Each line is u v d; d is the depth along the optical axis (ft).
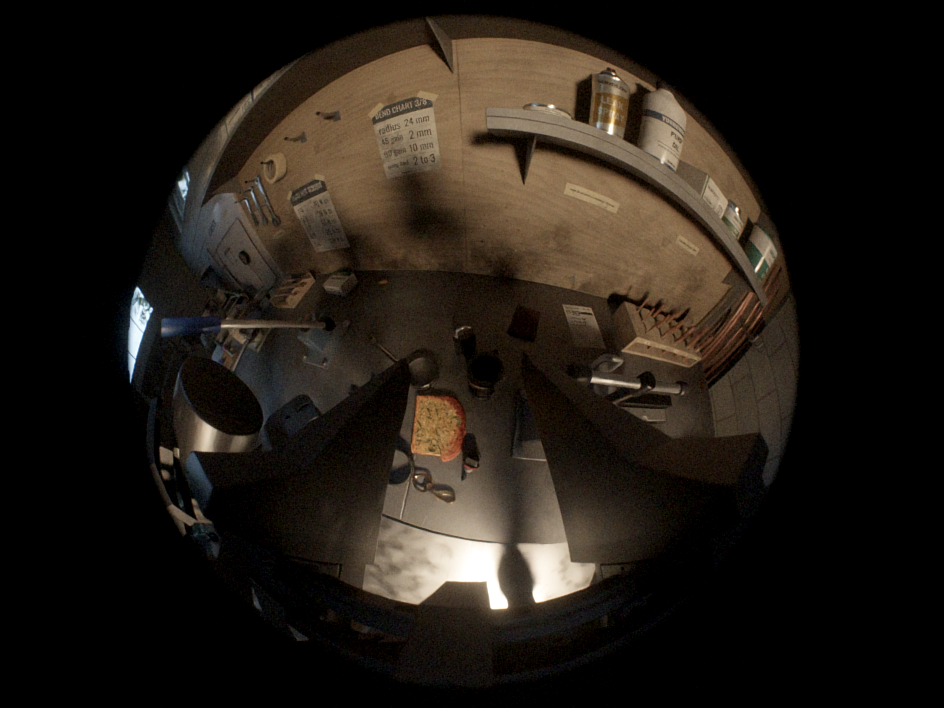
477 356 1.021
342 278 1.766
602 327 1.464
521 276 1.745
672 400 1.031
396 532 0.798
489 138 0.711
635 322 1.188
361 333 1.525
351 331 1.544
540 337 1.428
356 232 1.534
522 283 1.763
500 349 1.386
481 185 1.049
